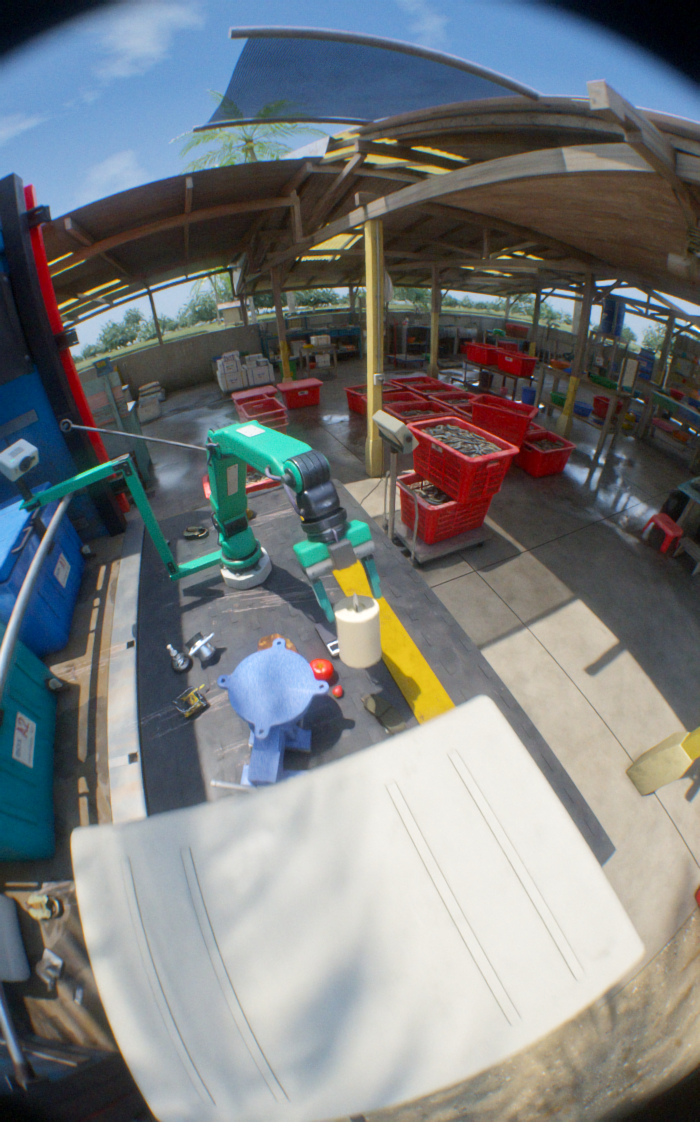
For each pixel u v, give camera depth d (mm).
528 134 599
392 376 6088
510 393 4896
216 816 316
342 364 7278
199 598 1099
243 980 184
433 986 171
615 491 2781
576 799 586
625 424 4171
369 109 706
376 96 527
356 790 334
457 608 1922
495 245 4436
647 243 1005
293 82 392
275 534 1315
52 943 338
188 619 1037
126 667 913
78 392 1087
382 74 346
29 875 450
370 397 2585
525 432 2720
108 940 195
